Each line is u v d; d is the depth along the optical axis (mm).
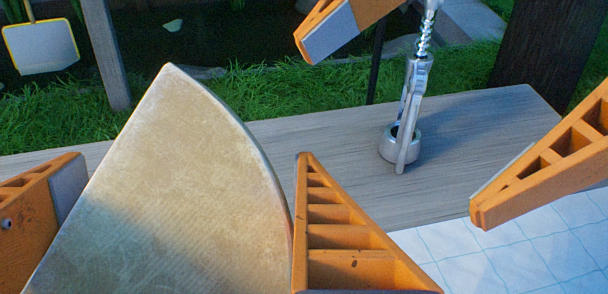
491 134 487
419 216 404
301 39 151
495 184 106
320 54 159
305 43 152
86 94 1753
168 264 121
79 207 122
